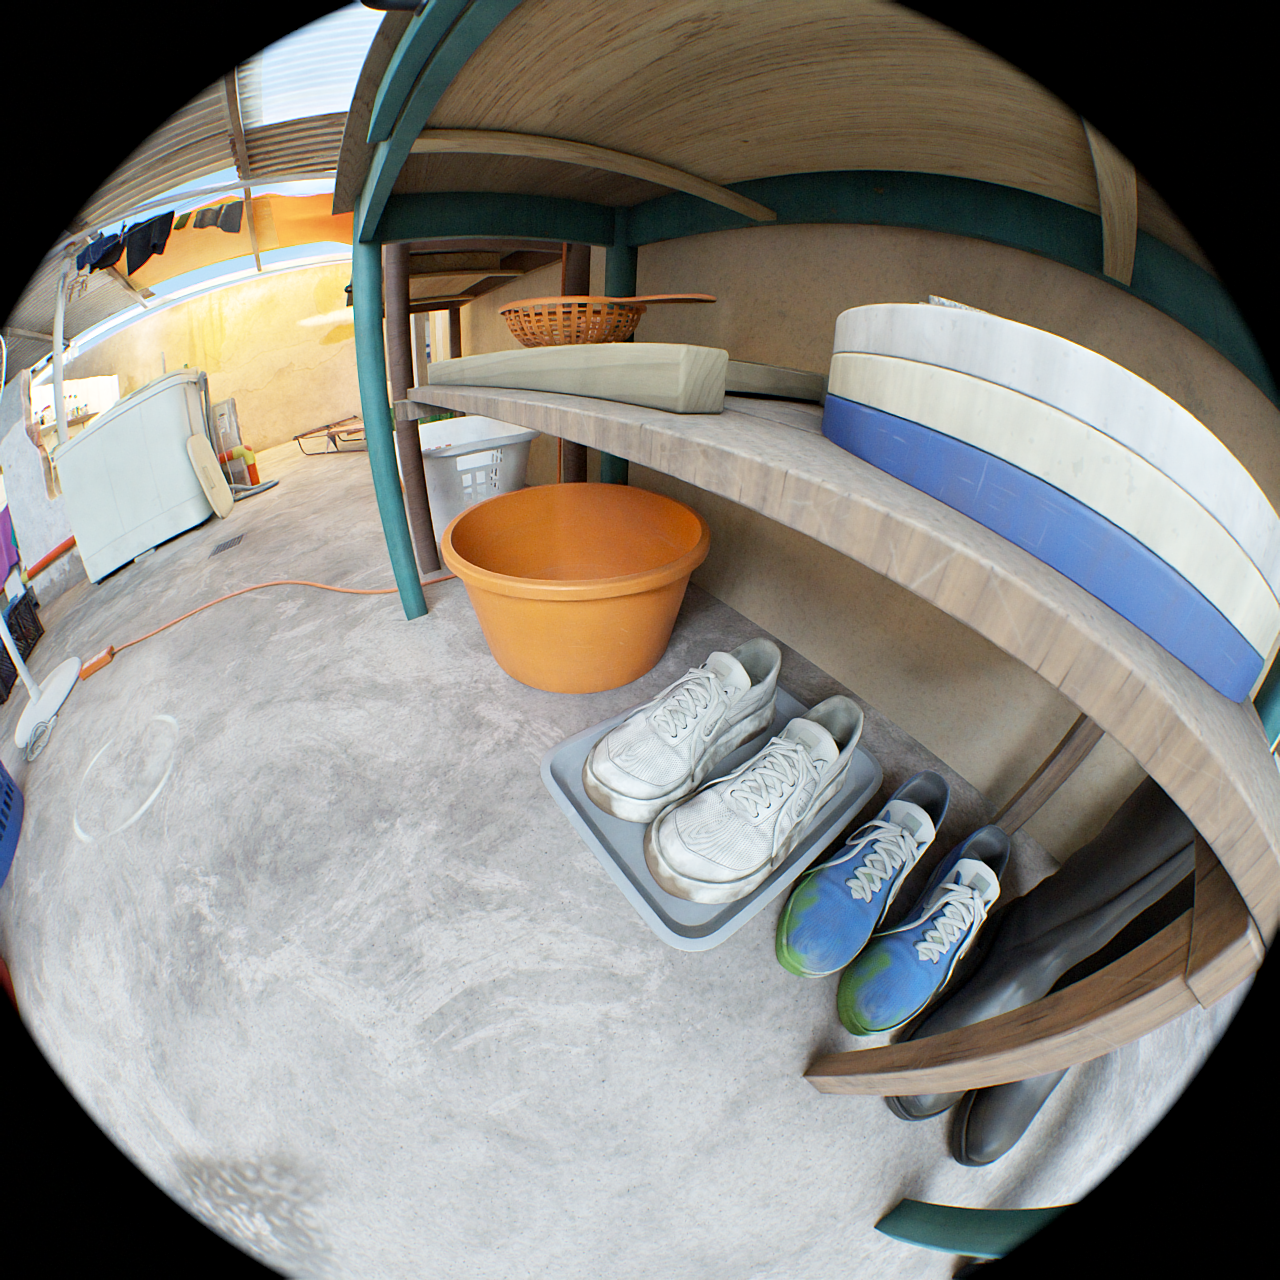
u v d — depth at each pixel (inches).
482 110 4.81
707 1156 7.22
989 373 3.03
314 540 41.39
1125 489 2.08
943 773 19.68
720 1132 7.96
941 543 3.31
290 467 79.75
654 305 25.24
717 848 14.27
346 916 13.12
